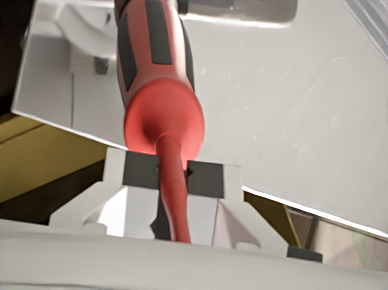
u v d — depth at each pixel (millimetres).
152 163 259
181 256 91
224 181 256
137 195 250
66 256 89
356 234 1415
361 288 92
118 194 246
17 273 87
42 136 1179
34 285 87
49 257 89
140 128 281
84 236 93
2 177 1188
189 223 254
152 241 94
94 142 1187
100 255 90
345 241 1416
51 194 1156
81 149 1188
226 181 257
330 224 1407
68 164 1191
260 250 233
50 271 87
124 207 251
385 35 381
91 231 230
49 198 1148
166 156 258
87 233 217
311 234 1411
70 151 1187
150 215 253
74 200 239
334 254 1420
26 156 1184
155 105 280
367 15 379
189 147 285
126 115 284
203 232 255
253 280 89
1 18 1290
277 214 736
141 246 92
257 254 94
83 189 1133
